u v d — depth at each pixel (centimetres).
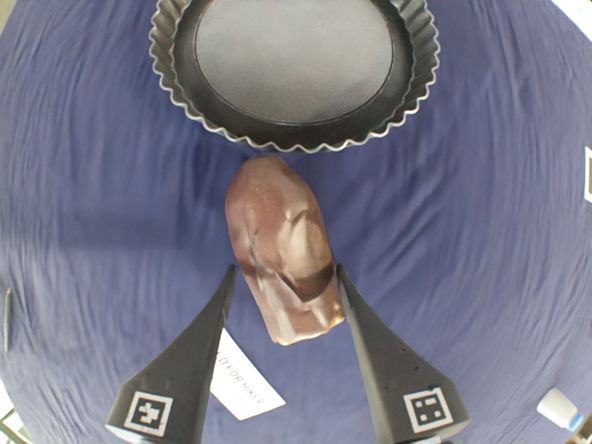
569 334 26.4
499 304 24.0
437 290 23.2
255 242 16.0
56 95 19.0
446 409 7.7
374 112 20.9
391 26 20.0
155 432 7.0
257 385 23.3
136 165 20.6
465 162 21.9
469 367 24.8
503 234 23.0
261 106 20.4
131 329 22.2
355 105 20.8
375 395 9.3
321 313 17.0
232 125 20.5
